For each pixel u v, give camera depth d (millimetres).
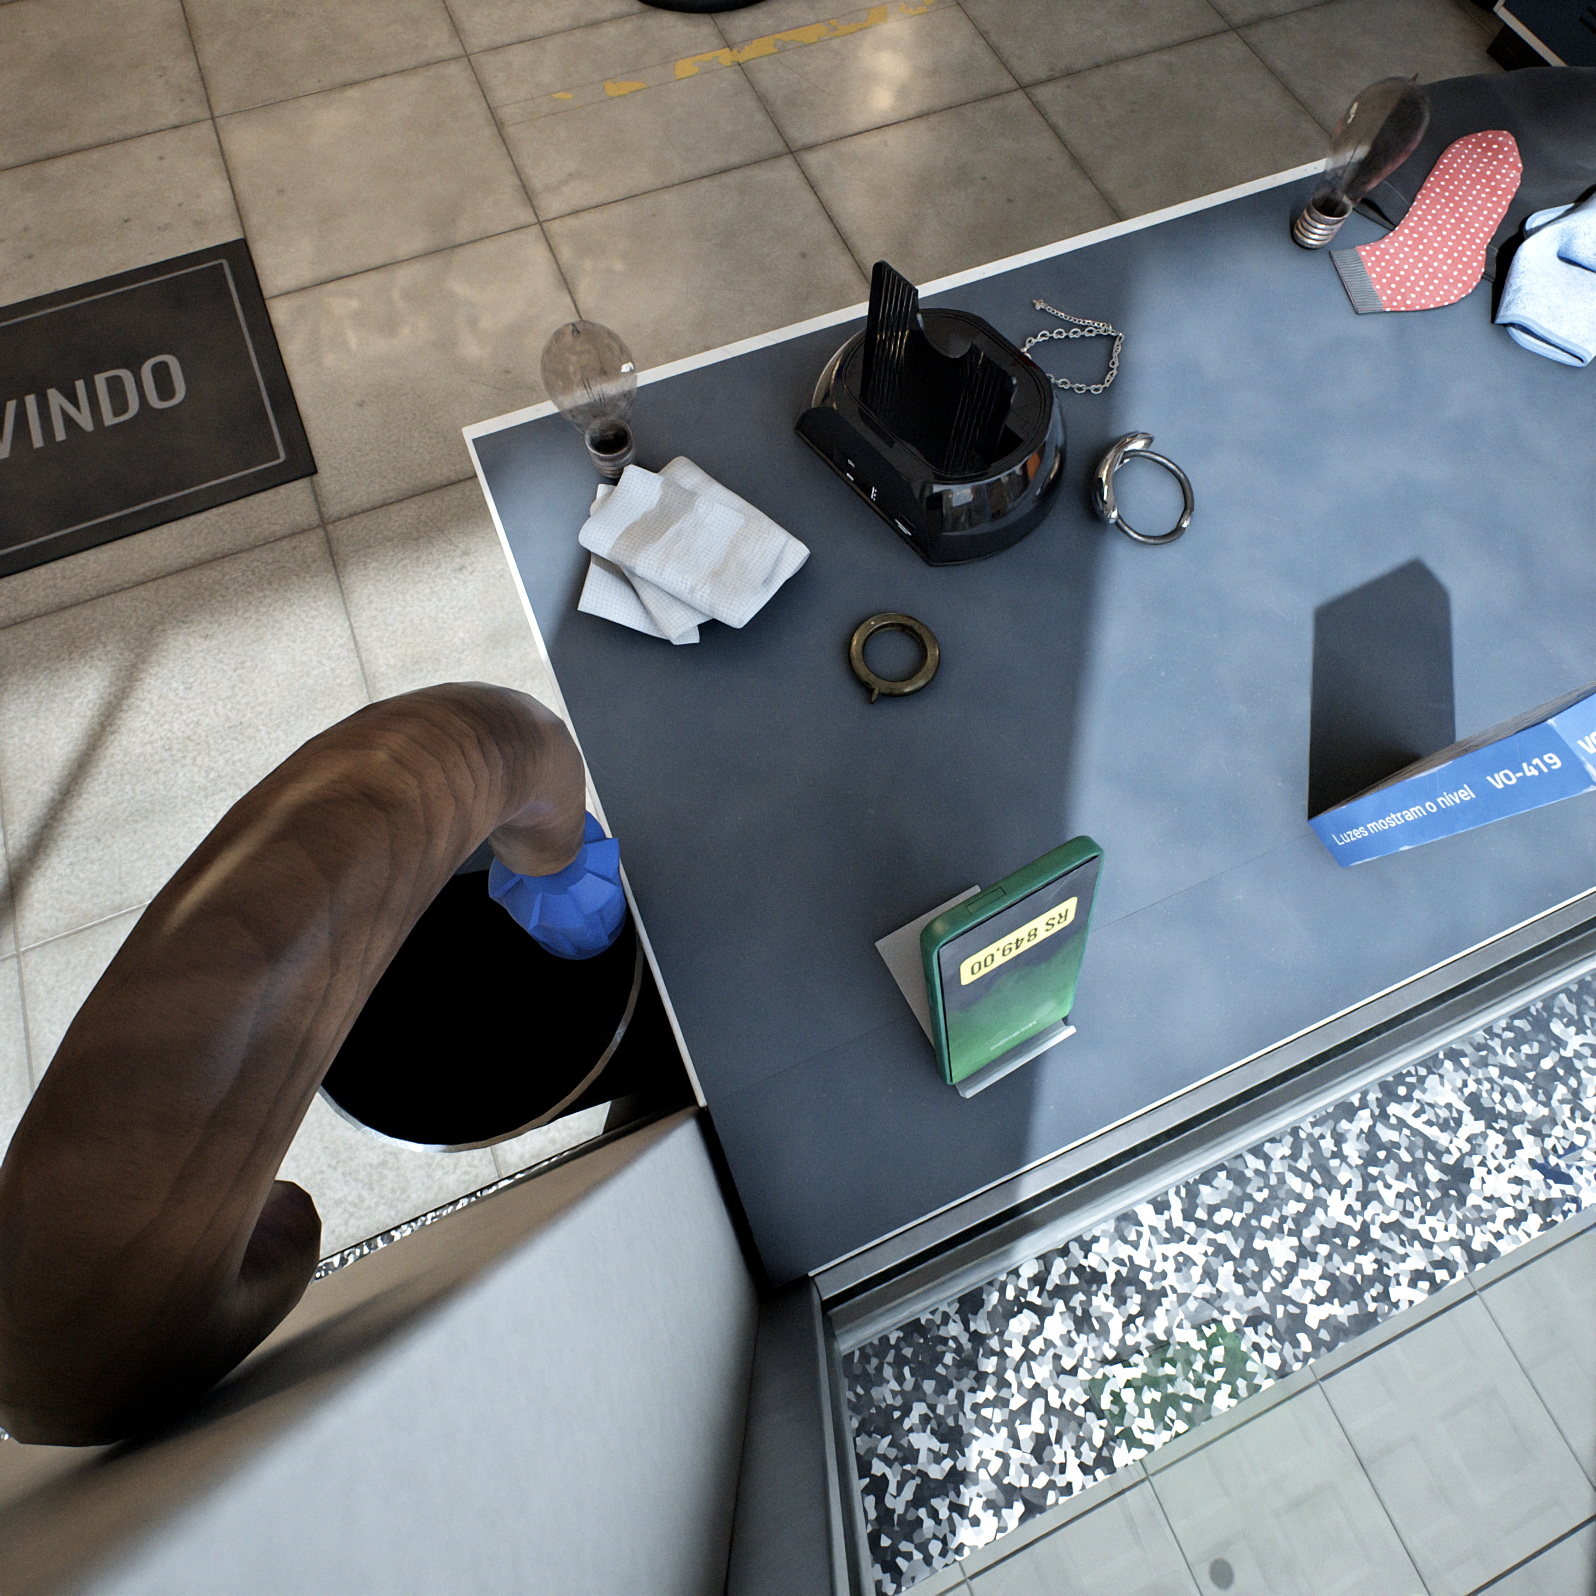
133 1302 80
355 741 96
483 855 596
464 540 1111
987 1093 369
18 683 1033
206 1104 78
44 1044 892
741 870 401
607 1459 137
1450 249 541
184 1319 86
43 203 1306
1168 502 477
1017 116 1407
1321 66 1462
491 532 1116
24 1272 76
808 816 411
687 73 1431
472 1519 94
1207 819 413
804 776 418
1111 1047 377
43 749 1004
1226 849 408
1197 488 480
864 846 406
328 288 1256
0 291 1245
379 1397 87
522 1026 824
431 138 1368
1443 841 411
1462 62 1472
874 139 1383
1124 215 1333
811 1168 358
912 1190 356
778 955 388
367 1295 158
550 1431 121
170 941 79
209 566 1092
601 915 284
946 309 462
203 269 1259
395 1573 79
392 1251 306
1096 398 501
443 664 1050
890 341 431
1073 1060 375
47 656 1045
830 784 417
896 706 431
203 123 1372
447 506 1129
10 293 1244
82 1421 86
